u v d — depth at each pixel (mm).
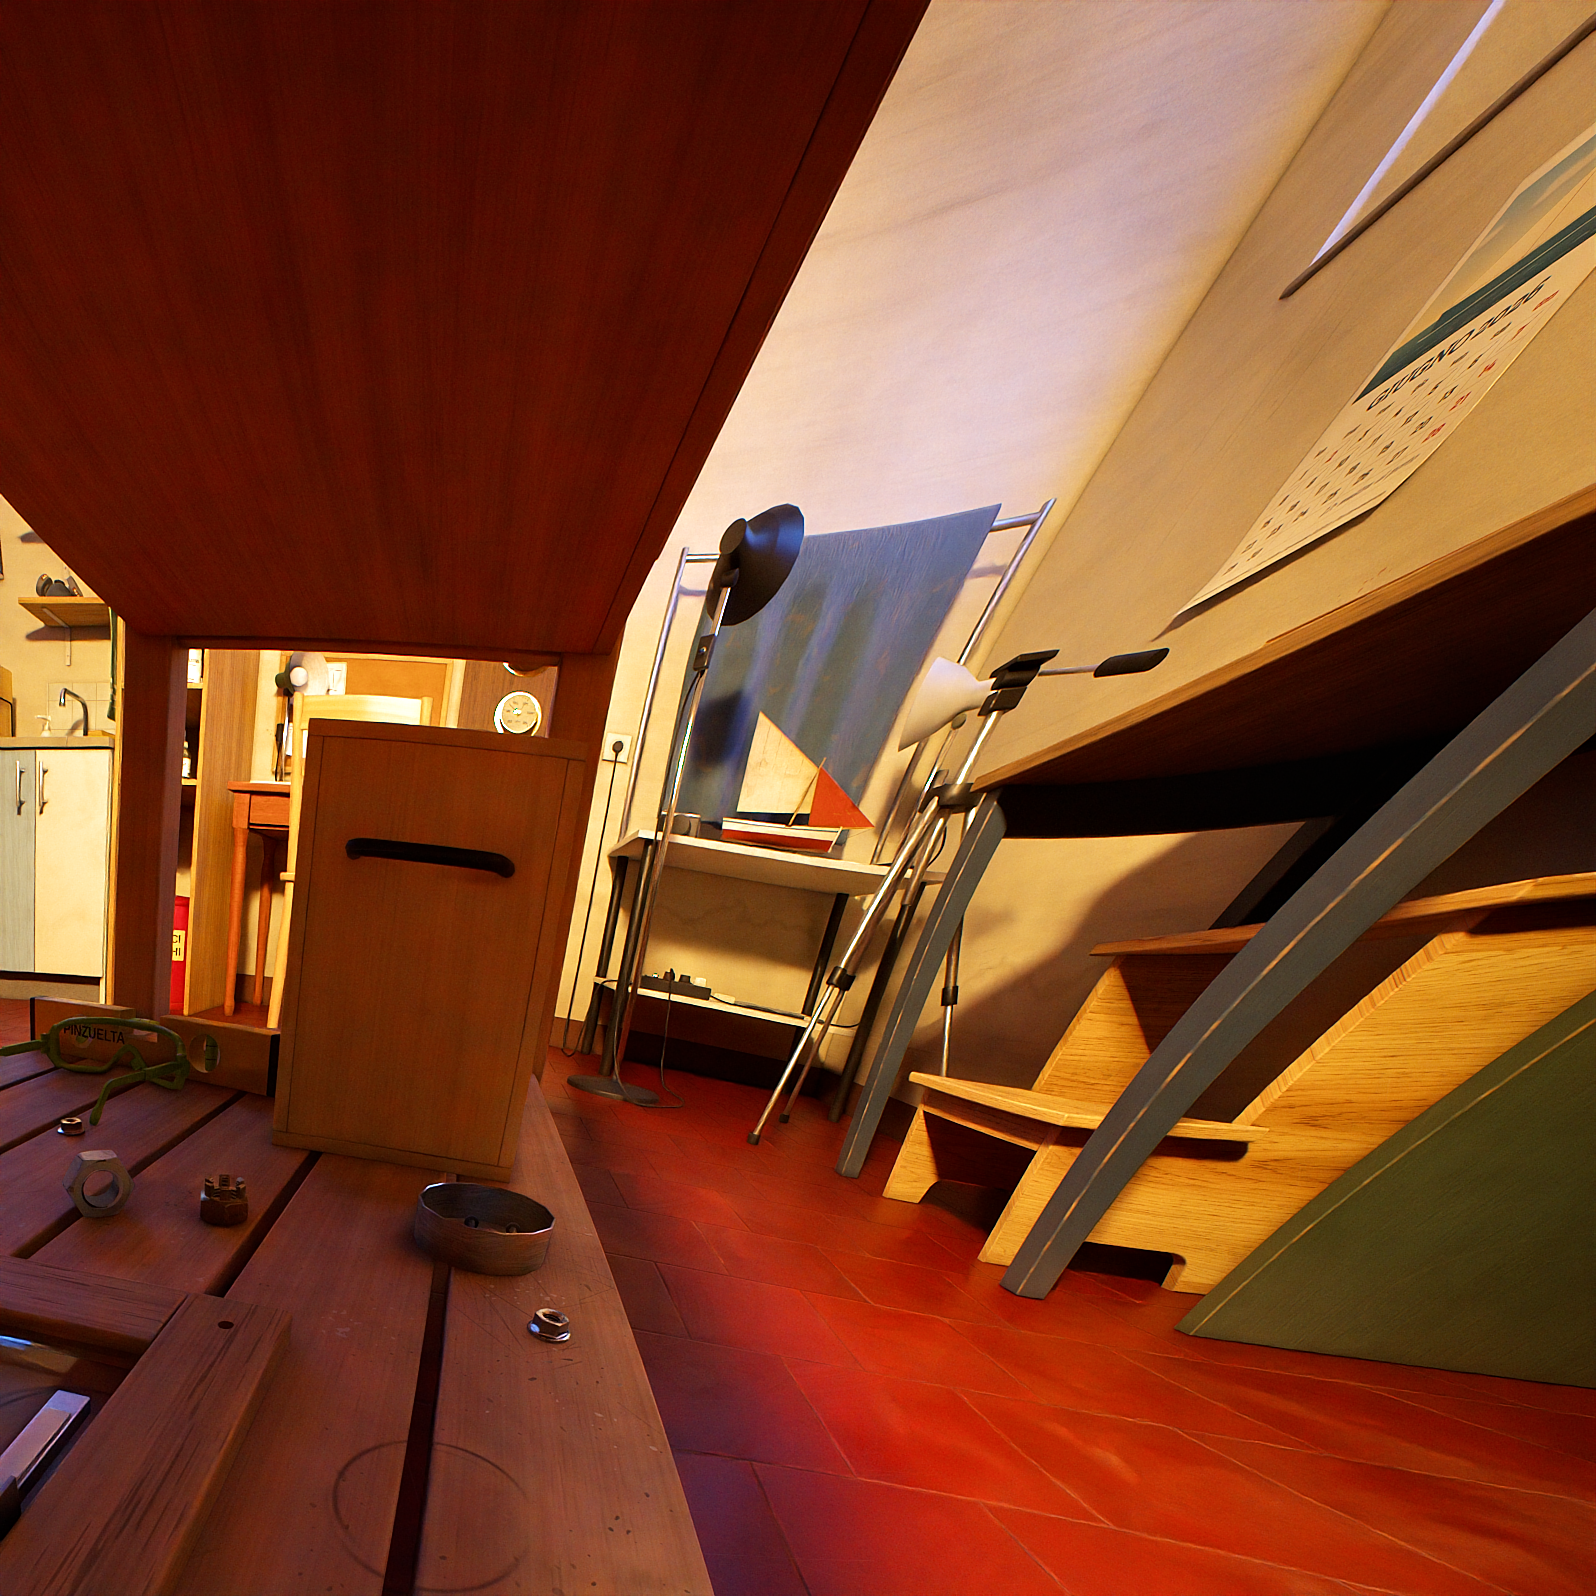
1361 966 1089
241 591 635
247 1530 196
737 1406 632
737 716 1961
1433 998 862
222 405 421
